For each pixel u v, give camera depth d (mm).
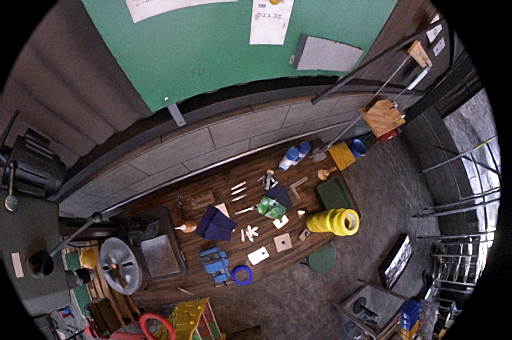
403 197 1596
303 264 1333
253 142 788
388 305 933
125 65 172
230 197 790
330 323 997
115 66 199
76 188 393
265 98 494
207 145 629
